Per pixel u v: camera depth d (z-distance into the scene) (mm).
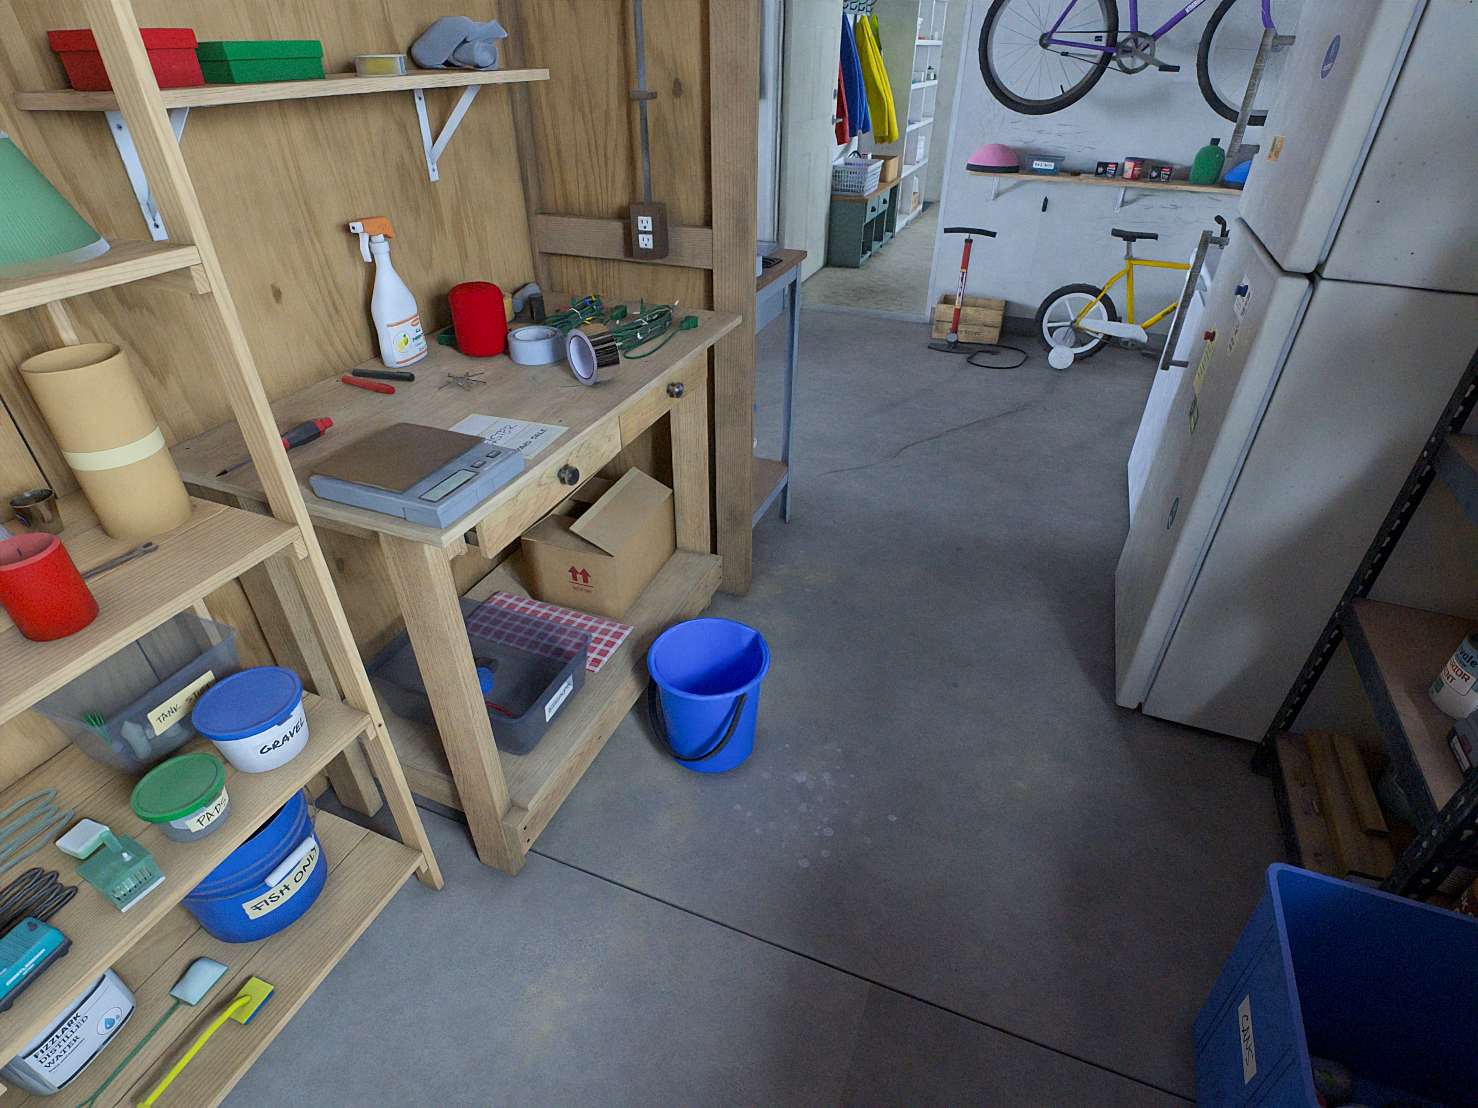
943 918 1479
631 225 1790
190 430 1254
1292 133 1419
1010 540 2602
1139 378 3869
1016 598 2332
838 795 1722
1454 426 1301
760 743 1849
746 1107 1212
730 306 1852
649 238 1789
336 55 1346
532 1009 1335
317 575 1081
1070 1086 1235
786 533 2632
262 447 973
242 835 1052
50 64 971
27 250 729
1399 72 1131
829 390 3703
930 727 1893
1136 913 1486
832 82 5000
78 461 933
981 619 2247
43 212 745
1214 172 3582
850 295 5085
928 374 3889
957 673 2055
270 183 1288
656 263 1908
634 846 1610
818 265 5580
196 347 1234
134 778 1122
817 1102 1218
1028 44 3444
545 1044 1288
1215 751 1829
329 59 1335
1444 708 1244
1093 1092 1228
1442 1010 1112
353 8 1355
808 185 5002
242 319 1296
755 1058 1272
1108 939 1443
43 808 1075
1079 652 2127
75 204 1033
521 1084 1236
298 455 1203
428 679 1277
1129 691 1862
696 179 1761
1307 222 1257
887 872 1562
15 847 1021
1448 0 1059
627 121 1749
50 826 1053
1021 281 4275
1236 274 1631
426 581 1136
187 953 1277
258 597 1348
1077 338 4321
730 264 1796
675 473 2051
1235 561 1599
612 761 1800
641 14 1560
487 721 1336
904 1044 1290
